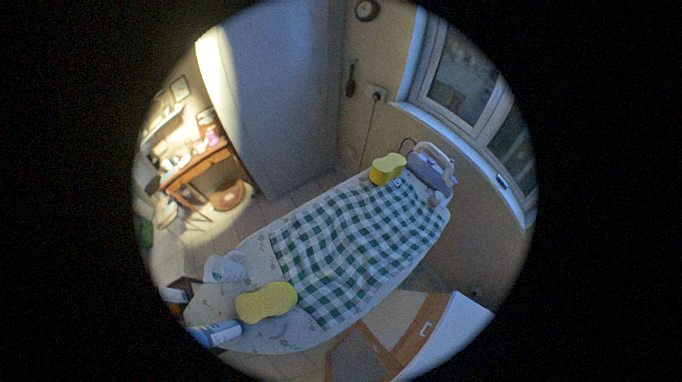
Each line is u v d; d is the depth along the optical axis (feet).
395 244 1.246
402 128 2.355
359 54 2.030
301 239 1.249
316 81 2.610
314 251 1.196
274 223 1.324
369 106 2.714
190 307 0.651
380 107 2.499
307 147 4.036
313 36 1.705
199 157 2.431
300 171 4.628
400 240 1.267
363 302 0.953
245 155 2.921
